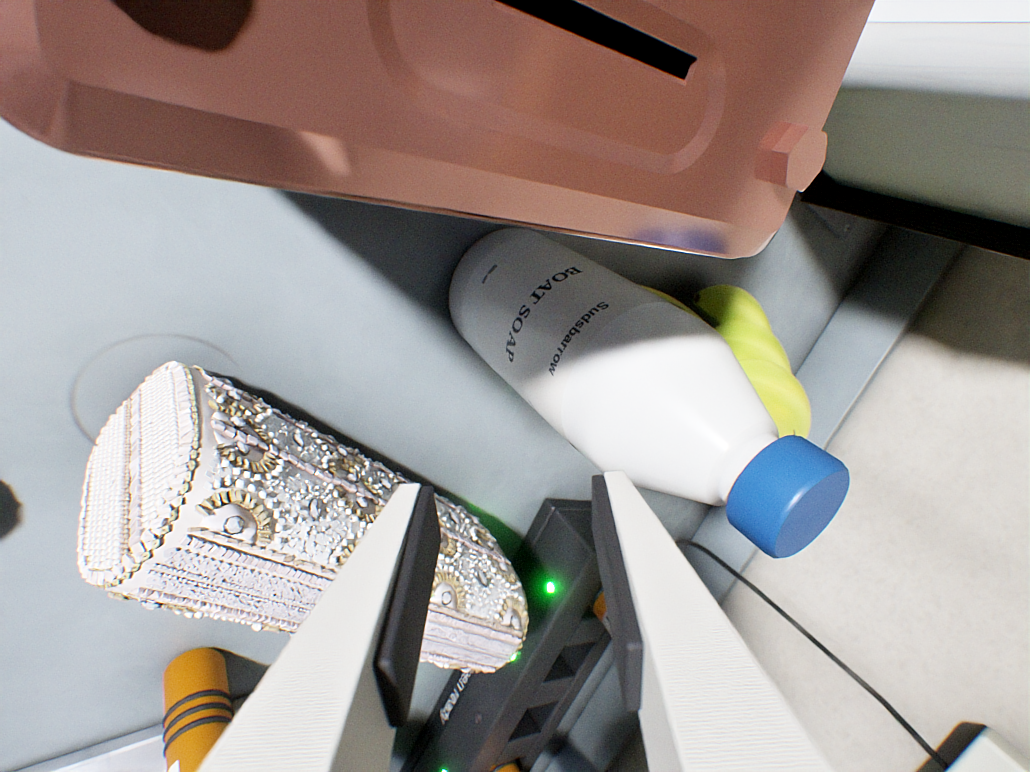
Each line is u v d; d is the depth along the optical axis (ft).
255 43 0.189
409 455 1.092
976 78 0.681
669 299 1.165
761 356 1.160
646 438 0.617
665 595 0.203
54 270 0.668
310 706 0.168
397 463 1.086
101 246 0.681
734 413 0.591
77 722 0.986
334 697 0.171
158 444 0.627
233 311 0.796
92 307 0.706
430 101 0.229
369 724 0.185
